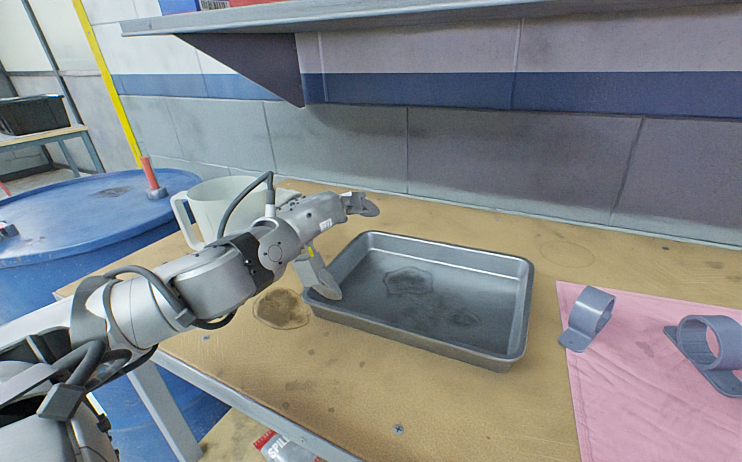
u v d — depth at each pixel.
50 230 0.816
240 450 0.874
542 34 0.600
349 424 0.355
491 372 0.404
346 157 0.912
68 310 0.246
